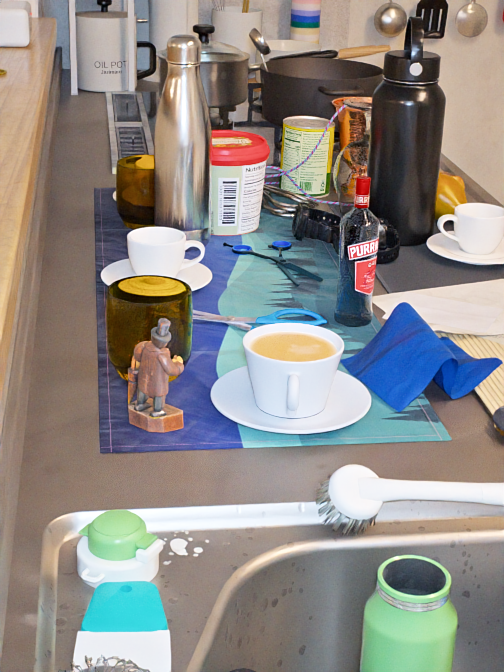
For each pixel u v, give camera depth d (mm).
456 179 1597
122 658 684
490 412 1015
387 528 868
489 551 870
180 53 1315
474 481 908
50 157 1689
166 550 832
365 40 2598
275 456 936
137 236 1288
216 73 1910
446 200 1515
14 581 766
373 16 2580
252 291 1284
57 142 1905
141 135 1923
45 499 863
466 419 1008
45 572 782
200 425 980
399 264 1380
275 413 985
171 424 966
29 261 1206
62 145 1887
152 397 955
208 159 1368
